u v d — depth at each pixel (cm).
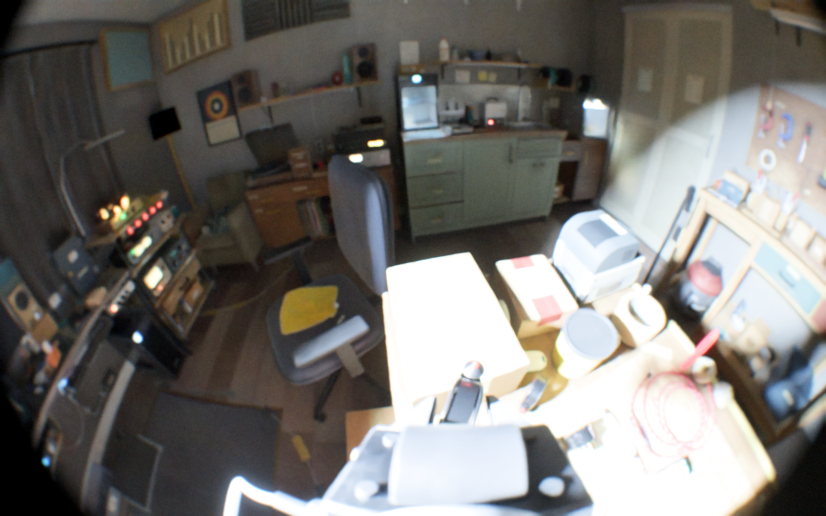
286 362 73.5
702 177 112.4
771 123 45.8
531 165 188.1
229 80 158.2
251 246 173.6
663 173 150.4
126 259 80.1
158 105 143.0
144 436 51.6
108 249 90.3
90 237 72.5
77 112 55.4
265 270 187.0
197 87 153.2
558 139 174.6
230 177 176.8
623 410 24.5
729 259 90.7
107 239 68.4
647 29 124.7
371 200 67.6
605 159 216.1
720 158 93.3
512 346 29.6
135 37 90.7
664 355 29.5
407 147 165.0
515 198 200.4
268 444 75.3
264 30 145.5
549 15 174.3
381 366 117.9
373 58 160.2
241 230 162.4
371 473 5.1
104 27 56.6
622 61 163.8
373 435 7.4
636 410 23.6
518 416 9.8
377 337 86.6
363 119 186.0
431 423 10.7
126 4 59.6
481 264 182.2
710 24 66.9
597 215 46.7
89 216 74.3
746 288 73.9
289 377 70.2
